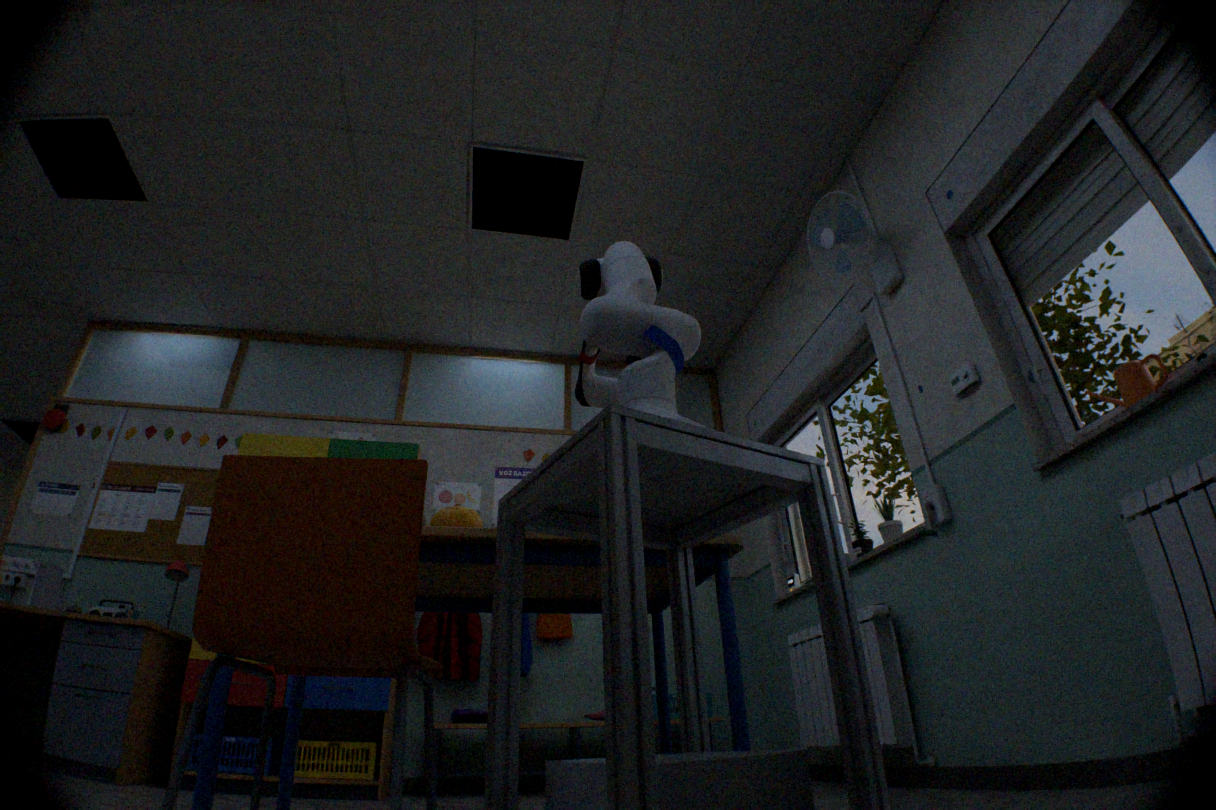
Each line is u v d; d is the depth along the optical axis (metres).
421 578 1.614
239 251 3.482
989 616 1.978
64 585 3.068
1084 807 1.235
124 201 3.049
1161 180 1.538
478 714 2.997
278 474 0.940
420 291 3.898
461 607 1.827
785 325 3.679
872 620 2.436
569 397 4.428
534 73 2.626
